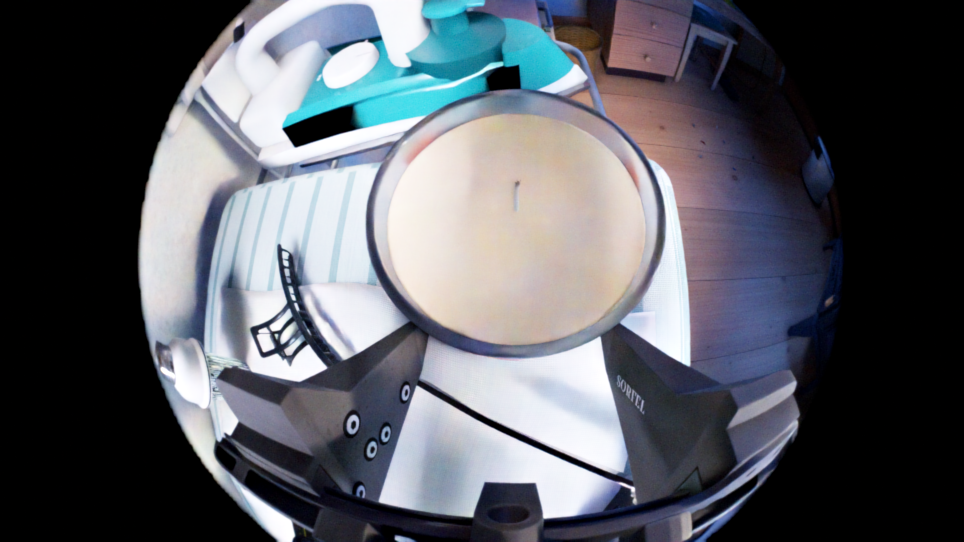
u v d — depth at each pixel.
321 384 0.072
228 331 0.190
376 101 0.190
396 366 0.097
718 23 0.778
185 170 0.173
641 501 0.069
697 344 0.913
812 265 0.876
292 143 0.210
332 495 0.051
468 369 0.163
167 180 0.142
